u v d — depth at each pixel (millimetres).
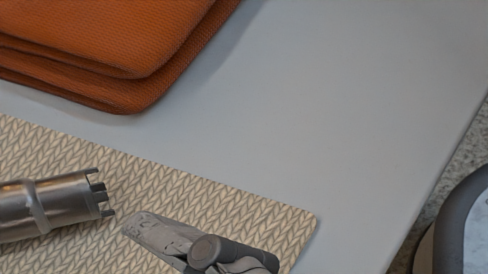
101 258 487
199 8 491
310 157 502
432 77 512
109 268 486
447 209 1056
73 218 473
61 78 499
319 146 504
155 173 499
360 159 501
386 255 486
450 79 511
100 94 496
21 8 489
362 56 517
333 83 513
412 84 511
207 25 510
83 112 514
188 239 373
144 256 487
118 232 491
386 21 522
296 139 505
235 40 522
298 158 502
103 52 480
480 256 1036
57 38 484
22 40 498
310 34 522
